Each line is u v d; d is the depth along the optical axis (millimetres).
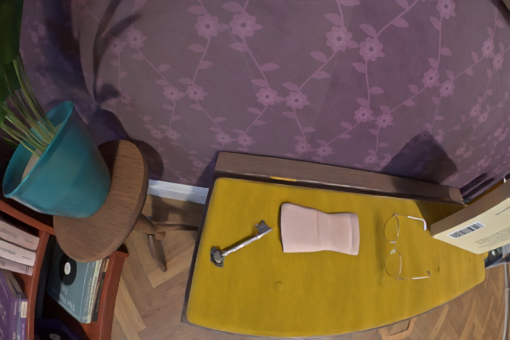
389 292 220
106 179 259
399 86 217
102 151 328
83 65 220
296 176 397
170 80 280
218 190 327
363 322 197
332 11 152
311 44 203
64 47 165
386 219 299
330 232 279
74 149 164
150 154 515
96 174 223
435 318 429
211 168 545
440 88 182
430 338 369
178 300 567
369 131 324
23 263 150
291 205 302
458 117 207
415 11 103
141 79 275
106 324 413
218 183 336
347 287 234
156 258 544
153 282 594
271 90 287
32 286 152
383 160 393
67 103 172
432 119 243
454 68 137
